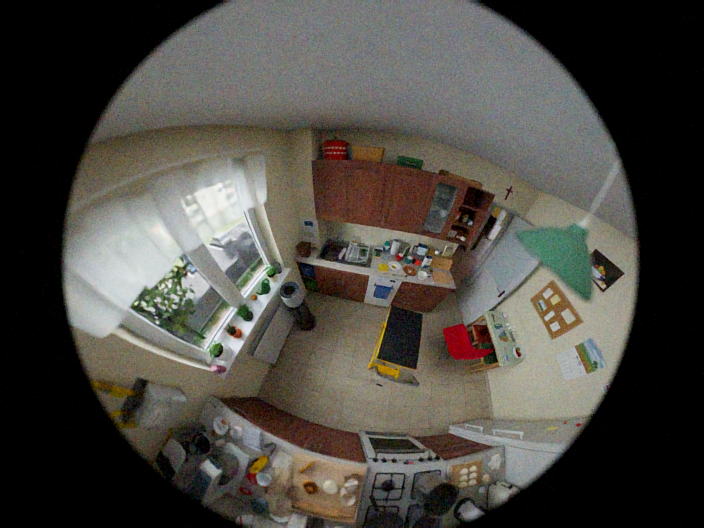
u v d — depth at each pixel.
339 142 1.057
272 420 0.668
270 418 0.691
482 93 0.157
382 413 1.068
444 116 0.430
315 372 1.452
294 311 1.484
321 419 0.997
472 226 1.294
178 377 0.325
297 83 0.270
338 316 2.136
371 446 0.560
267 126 0.735
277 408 0.962
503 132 0.300
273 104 0.403
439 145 1.026
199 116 0.245
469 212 1.370
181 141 0.271
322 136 1.219
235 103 0.283
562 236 0.138
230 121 0.436
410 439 0.662
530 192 0.869
